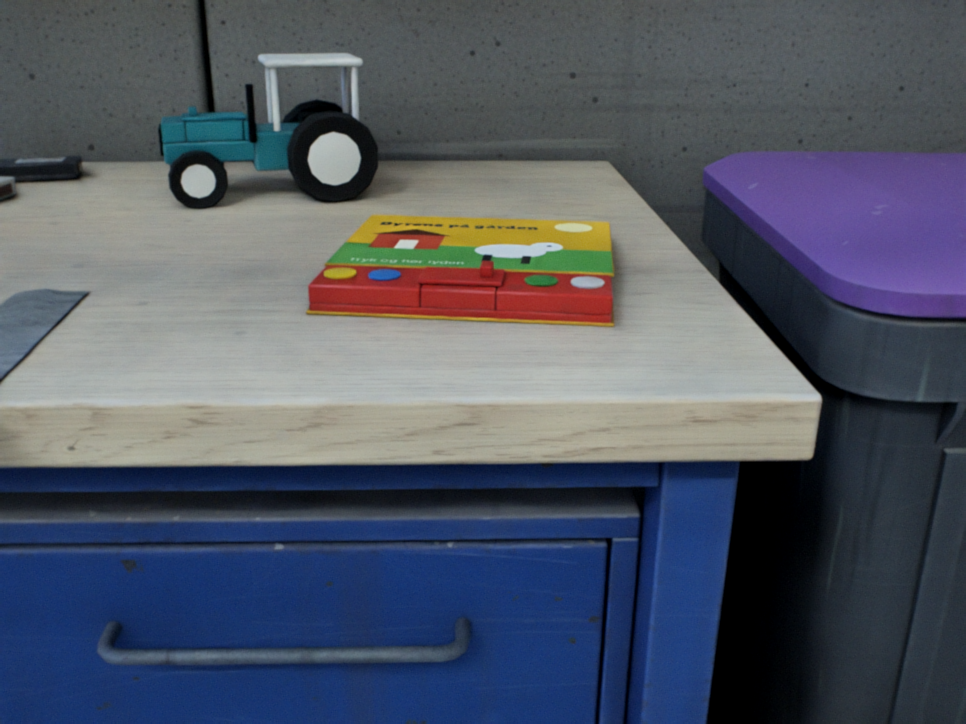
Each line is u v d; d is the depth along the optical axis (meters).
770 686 0.892
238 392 0.489
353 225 0.832
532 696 0.642
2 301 0.628
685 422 0.492
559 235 0.718
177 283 0.668
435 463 0.498
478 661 0.629
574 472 0.542
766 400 0.490
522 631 0.621
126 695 0.631
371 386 0.497
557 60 1.112
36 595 0.598
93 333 0.570
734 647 1.036
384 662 0.585
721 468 0.538
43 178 1.012
